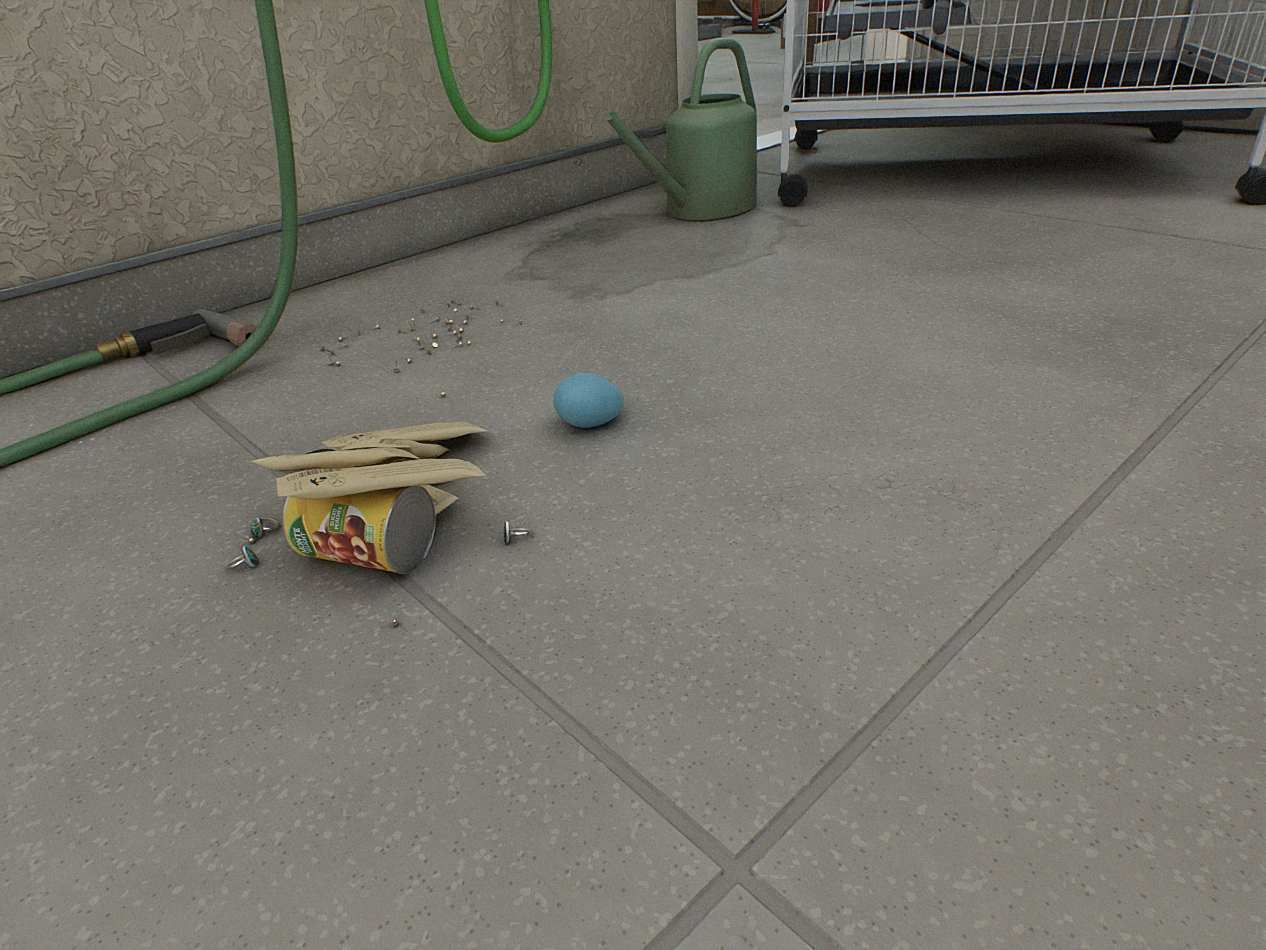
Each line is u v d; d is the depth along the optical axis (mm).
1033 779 491
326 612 663
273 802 513
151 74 1111
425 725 557
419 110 1386
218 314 1180
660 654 599
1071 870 443
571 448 858
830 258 1309
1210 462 759
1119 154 1750
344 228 1369
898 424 855
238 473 860
